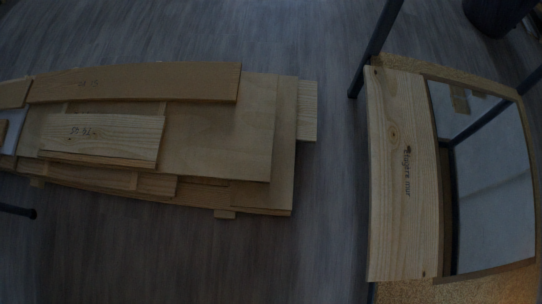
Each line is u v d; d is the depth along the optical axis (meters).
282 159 0.792
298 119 0.848
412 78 0.667
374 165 0.595
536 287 0.495
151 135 0.694
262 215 0.819
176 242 0.791
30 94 0.747
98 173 0.728
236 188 0.767
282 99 0.847
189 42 1.007
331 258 0.781
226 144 0.722
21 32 1.114
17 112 0.762
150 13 1.068
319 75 0.961
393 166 0.595
